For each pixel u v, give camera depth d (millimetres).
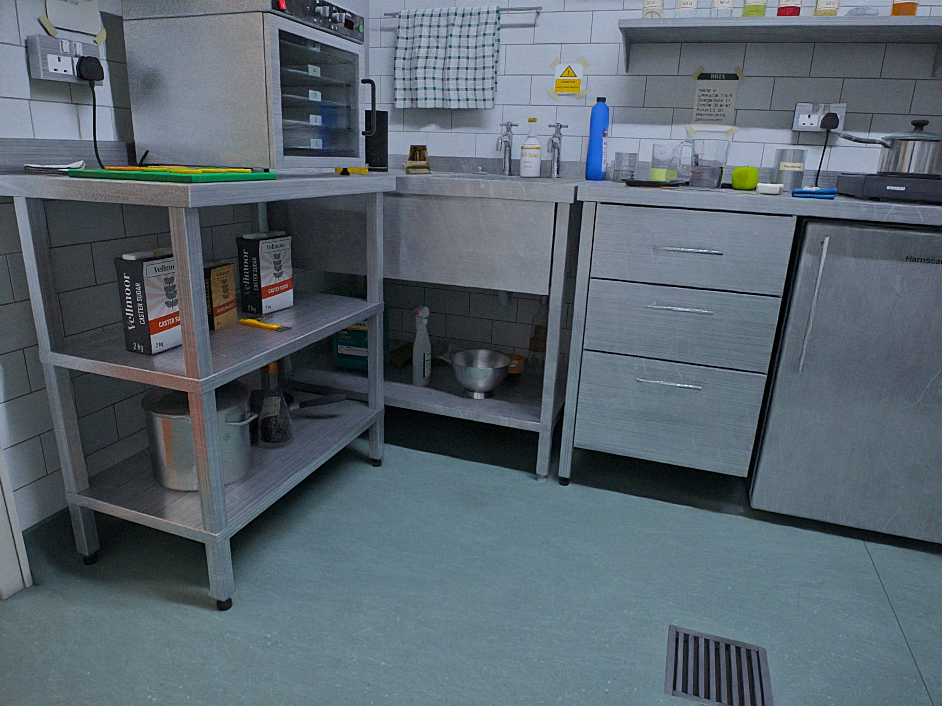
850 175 1667
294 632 1281
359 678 1174
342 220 1882
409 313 2644
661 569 1530
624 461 2082
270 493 1426
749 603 1417
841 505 1652
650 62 2073
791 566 1556
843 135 1572
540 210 1673
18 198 1193
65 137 1339
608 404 1764
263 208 1876
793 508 1698
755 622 1357
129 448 1627
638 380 1671
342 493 1818
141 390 1639
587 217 1662
